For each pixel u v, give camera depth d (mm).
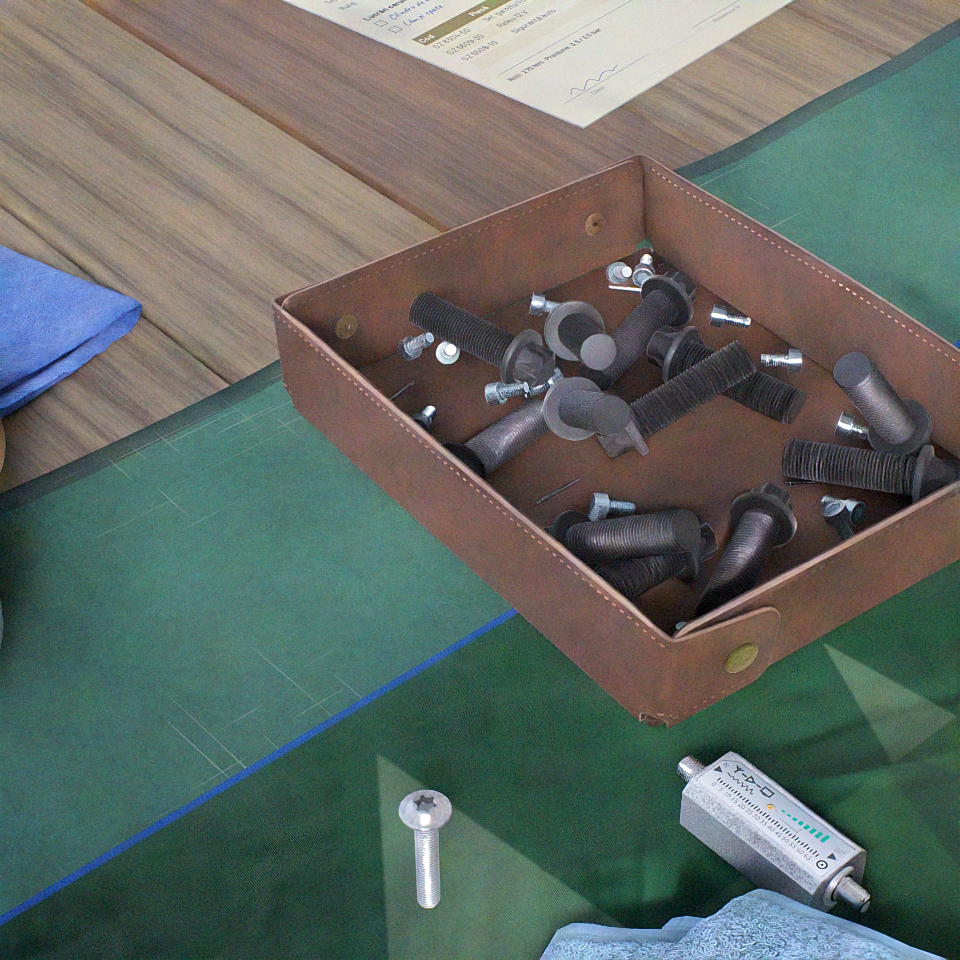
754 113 1094
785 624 758
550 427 864
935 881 695
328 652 781
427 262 913
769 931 627
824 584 757
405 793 725
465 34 1160
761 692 763
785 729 749
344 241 1000
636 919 683
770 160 1054
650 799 723
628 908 686
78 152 1064
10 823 716
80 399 904
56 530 834
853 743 743
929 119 1086
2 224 1012
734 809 693
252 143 1071
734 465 860
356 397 839
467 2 1190
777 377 907
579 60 1137
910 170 1047
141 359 926
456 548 818
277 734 749
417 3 1189
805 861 676
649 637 719
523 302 955
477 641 784
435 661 776
